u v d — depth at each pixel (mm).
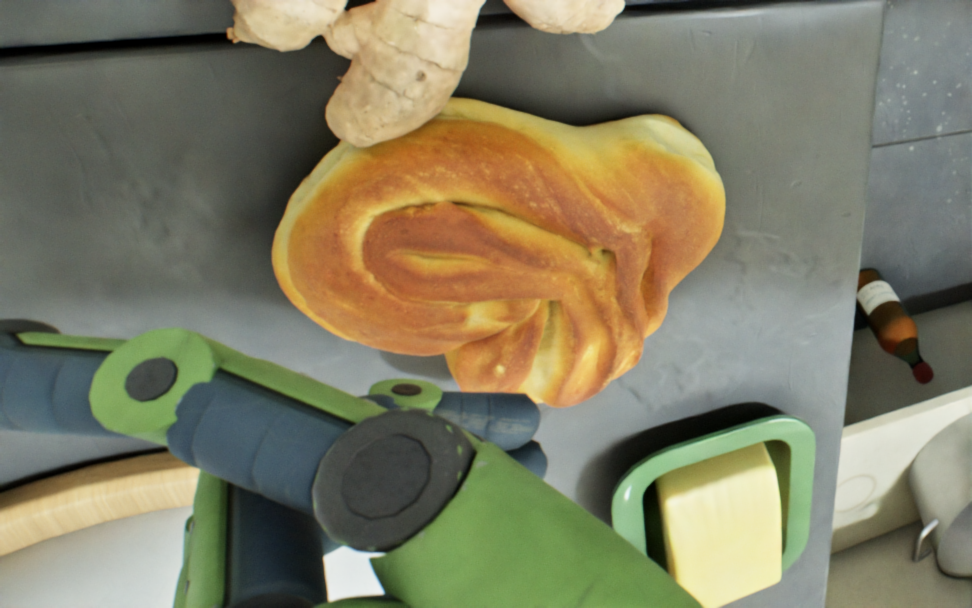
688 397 456
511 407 203
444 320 305
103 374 133
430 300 299
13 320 139
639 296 350
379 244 284
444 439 133
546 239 315
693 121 367
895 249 1674
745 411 484
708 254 410
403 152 284
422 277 293
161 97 271
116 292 296
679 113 361
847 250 453
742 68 364
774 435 473
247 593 122
